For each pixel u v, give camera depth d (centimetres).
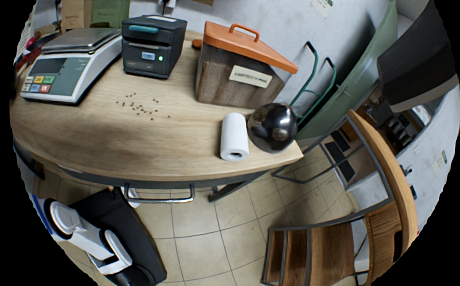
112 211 35.7
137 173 12.1
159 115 20.4
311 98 133.4
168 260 36.0
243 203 85.9
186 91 28.3
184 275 30.8
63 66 10.2
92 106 14.5
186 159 16.7
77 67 12.3
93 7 20.7
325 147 191.2
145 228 43.7
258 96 29.3
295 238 51.7
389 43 62.6
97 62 16.2
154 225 50.9
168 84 27.7
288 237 52.1
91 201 31.1
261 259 50.9
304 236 53.1
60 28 16.6
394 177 20.4
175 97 25.4
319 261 26.3
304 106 141.1
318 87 122.5
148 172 12.9
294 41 77.4
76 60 12.4
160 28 19.7
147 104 20.9
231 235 63.0
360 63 70.6
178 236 51.7
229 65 23.1
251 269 43.5
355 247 45.7
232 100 28.6
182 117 22.3
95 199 33.5
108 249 14.8
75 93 11.1
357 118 52.1
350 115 57.9
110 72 22.2
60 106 10.1
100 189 47.8
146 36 19.9
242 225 71.1
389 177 22.6
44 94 6.6
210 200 75.0
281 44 77.2
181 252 43.6
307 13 63.3
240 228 68.9
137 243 30.5
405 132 180.1
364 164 200.7
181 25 26.1
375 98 195.5
